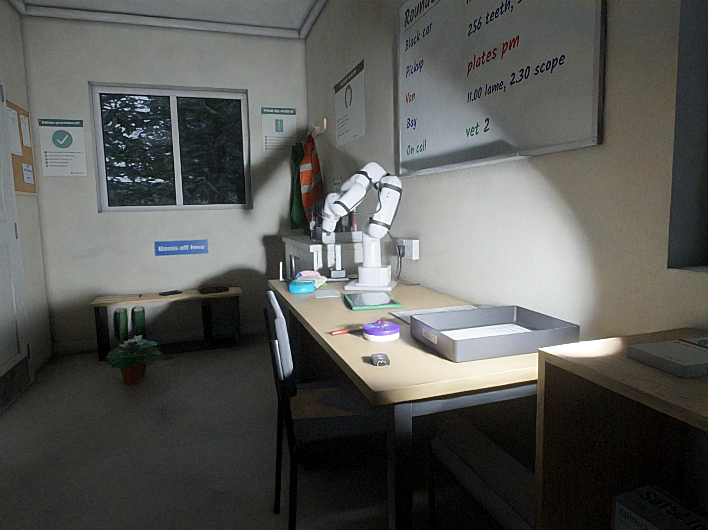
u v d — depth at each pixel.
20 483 1.857
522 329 1.263
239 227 3.883
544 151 1.238
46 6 3.273
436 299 1.723
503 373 0.964
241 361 3.304
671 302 0.938
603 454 0.847
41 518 1.639
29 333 2.973
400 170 2.143
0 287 2.622
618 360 0.727
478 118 1.529
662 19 0.922
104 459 2.026
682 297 0.916
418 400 0.939
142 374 2.948
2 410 2.528
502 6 1.377
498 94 1.420
